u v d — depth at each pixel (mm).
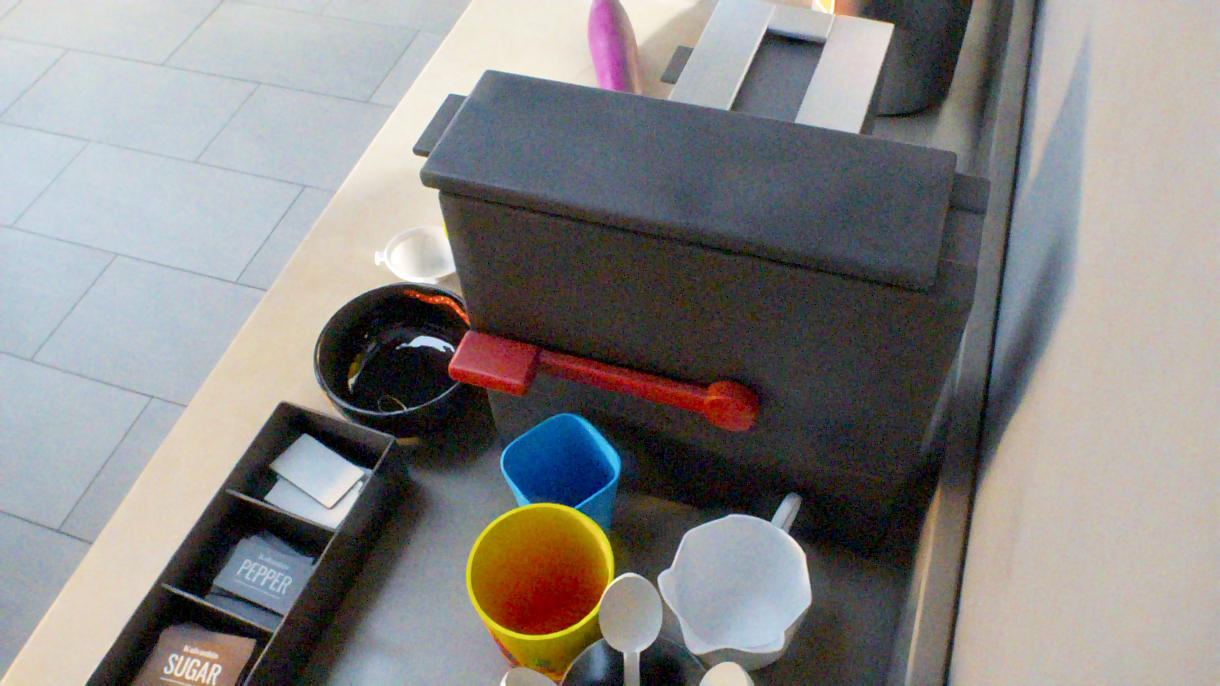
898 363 506
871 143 509
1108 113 454
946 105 947
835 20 778
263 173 2317
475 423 754
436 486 723
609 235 503
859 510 626
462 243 548
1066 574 340
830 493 621
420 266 852
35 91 2564
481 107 543
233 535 690
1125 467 302
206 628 662
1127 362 328
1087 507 334
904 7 846
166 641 615
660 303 532
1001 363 606
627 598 530
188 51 2630
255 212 2239
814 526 659
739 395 556
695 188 496
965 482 589
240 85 2527
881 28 768
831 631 642
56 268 2166
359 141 2368
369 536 682
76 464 1853
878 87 769
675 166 506
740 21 782
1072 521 350
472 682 634
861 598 654
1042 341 489
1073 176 508
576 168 509
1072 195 499
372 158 943
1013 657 388
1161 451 272
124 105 2505
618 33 968
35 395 1957
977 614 486
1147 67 396
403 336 785
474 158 518
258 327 823
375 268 856
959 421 615
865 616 647
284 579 653
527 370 581
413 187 915
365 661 646
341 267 859
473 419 757
